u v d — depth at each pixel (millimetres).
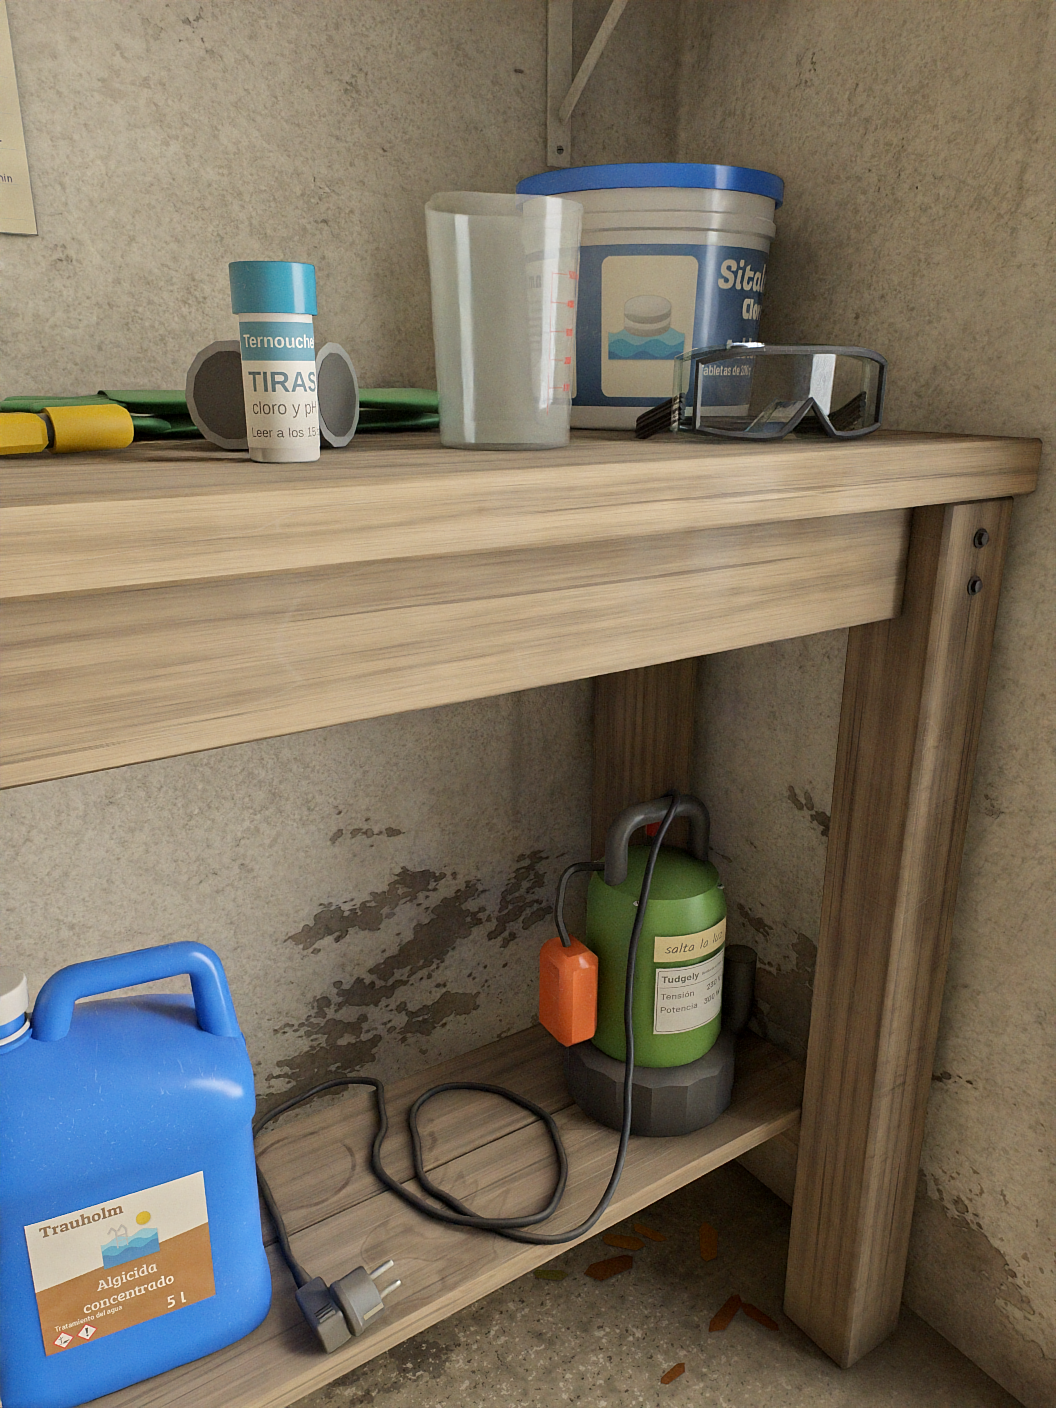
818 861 1056
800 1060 1127
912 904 847
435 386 965
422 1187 883
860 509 675
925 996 895
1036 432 795
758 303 854
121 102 771
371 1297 741
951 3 796
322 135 854
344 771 1017
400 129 888
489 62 916
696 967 911
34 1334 670
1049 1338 924
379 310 918
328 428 629
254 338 531
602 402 837
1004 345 805
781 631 718
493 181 946
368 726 1018
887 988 864
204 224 822
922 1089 933
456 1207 856
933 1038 921
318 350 616
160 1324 708
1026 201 773
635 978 913
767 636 712
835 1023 919
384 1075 1144
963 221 816
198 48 790
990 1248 960
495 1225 830
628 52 989
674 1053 933
